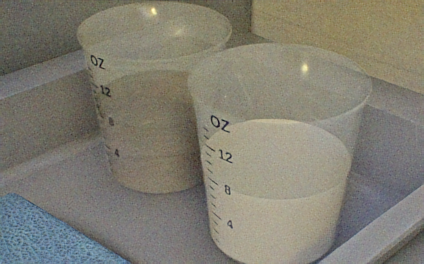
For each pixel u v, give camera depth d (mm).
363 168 425
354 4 685
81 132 473
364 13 680
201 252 374
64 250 323
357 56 707
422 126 390
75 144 469
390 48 673
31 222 342
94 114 477
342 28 708
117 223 398
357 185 426
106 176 441
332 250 374
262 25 793
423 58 650
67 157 461
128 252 375
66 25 613
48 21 598
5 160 437
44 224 341
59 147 462
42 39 601
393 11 655
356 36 698
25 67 600
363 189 422
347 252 295
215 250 375
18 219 345
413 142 396
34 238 331
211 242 381
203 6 729
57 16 603
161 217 402
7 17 569
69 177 440
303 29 748
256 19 797
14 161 442
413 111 404
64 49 621
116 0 642
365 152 421
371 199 415
